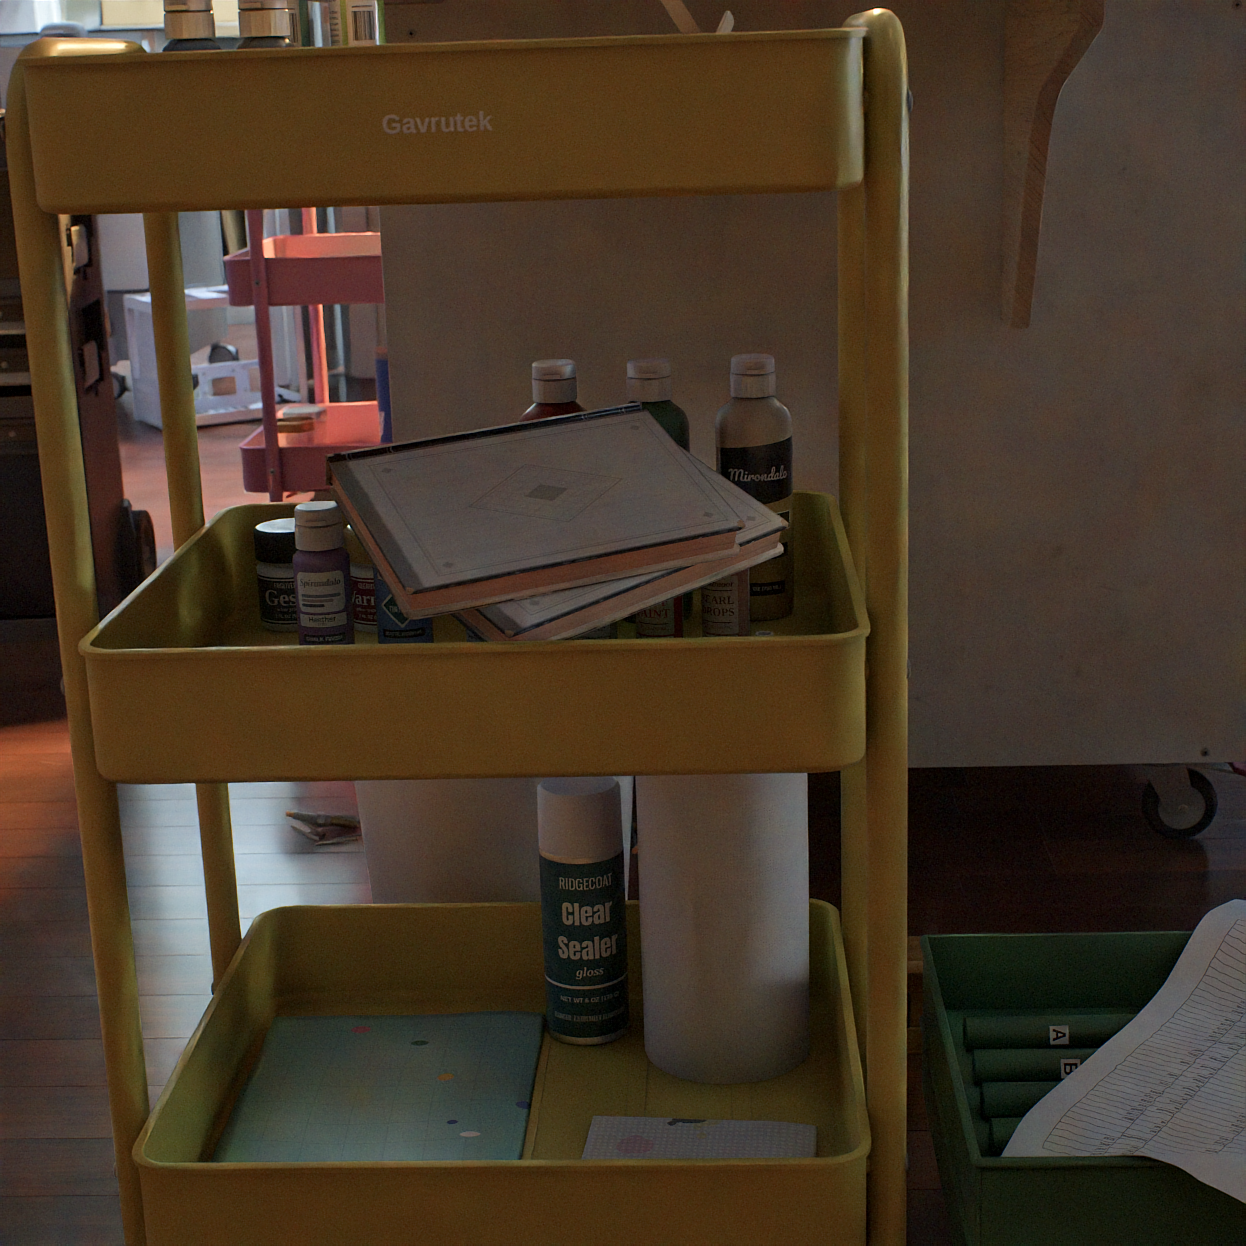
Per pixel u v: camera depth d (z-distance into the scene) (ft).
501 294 6.331
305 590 4.013
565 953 4.554
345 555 4.026
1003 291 6.167
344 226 15.161
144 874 6.902
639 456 3.931
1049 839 6.937
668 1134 4.178
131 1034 3.826
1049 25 5.220
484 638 3.636
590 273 6.303
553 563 3.628
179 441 4.323
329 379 17.522
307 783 7.720
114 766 3.518
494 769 3.487
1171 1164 3.717
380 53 3.188
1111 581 6.488
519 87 3.193
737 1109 4.298
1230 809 7.149
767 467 4.277
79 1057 5.638
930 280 6.267
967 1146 3.797
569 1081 4.446
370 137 3.222
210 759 3.503
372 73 3.196
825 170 3.208
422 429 6.451
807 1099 4.335
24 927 6.507
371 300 10.421
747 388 4.268
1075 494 6.420
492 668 3.441
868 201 3.382
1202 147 6.132
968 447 6.396
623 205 6.245
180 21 3.818
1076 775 7.529
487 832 5.351
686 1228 3.701
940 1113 4.301
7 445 9.533
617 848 4.538
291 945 4.843
